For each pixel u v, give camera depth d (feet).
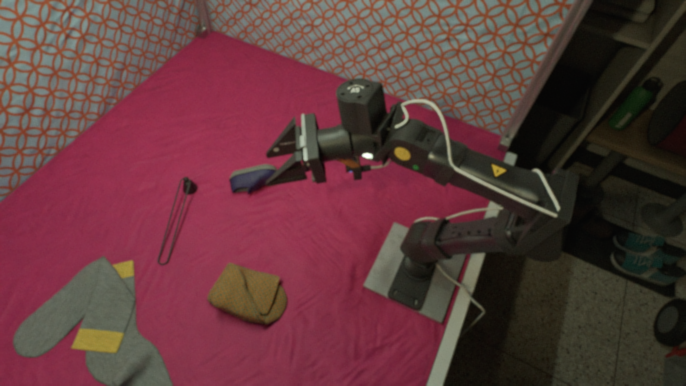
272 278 2.919
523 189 1.892
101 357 2.646
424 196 3.500
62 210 3.245
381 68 3.986
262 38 4.396
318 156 2.113
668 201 6.911
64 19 3.145
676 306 5.342
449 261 3.124
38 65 3.104
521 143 6.151
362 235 3.257
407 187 3.544
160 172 3.499
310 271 3.063
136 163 3.539
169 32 4.165
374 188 3.520
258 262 3.082
